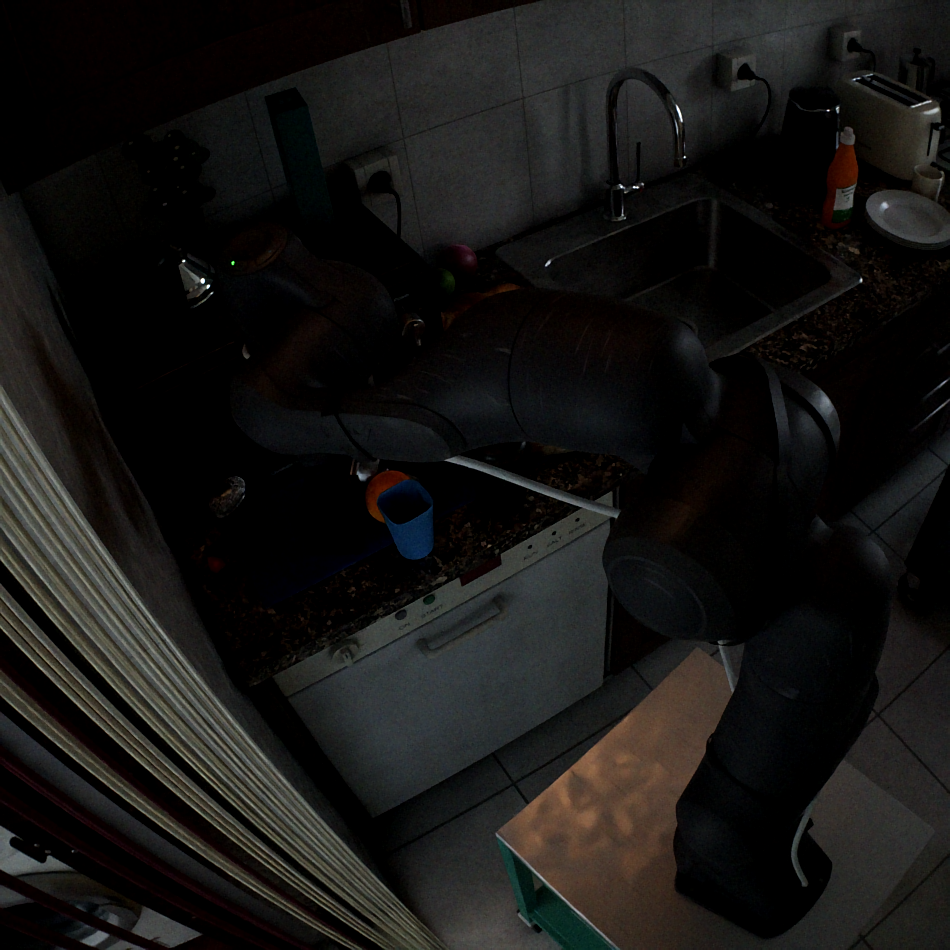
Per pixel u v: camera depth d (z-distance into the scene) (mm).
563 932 1320
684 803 662
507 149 1499
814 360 1299
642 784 1018
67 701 661
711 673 1118
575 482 1177
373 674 1256
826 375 1454
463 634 1258
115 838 214
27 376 606
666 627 491
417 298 1146
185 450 1091
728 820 622
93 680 684
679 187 1702
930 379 1806
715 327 1630
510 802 1732
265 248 709
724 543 464
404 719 1400
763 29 1617
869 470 1887
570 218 1652
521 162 1534
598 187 1672
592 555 1380
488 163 1497
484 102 1408
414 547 1086
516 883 1177
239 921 1178
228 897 1142
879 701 1748
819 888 861
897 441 1913
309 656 1060
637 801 1002
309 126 1112
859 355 1481
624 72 1359
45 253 1144
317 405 645
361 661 1217
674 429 506
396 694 1331
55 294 1068
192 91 825
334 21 857
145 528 948
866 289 1404
